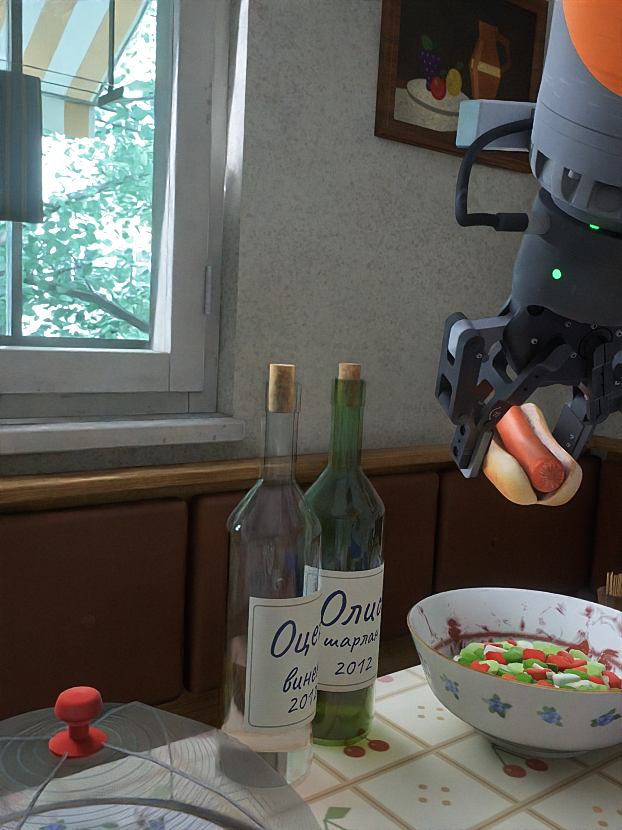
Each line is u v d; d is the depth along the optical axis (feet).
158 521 3.440
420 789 1.962
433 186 4.546
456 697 2.101
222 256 3.937
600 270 1.230
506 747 2.170
